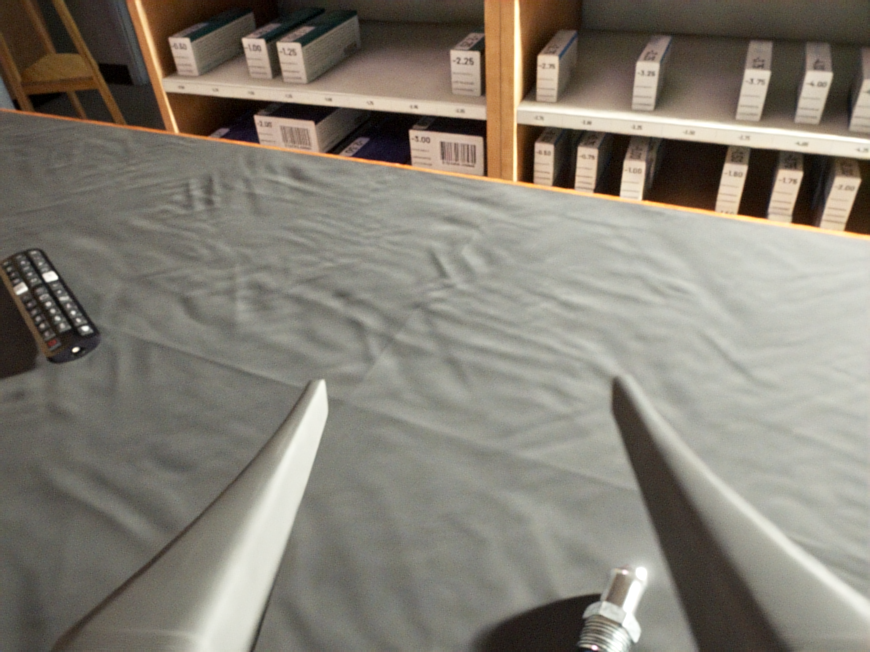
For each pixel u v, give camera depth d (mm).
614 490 387
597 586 343
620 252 568
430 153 926
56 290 554
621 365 464
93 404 477
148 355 514
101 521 399
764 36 939
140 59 3446
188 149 805
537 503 384
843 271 525
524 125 859
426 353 490
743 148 801
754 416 420
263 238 632
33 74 2650
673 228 590
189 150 803
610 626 305
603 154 874
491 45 775
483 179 687
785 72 836
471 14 1086
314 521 387
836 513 363
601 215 616
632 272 545
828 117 729
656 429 129
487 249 588
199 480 417
